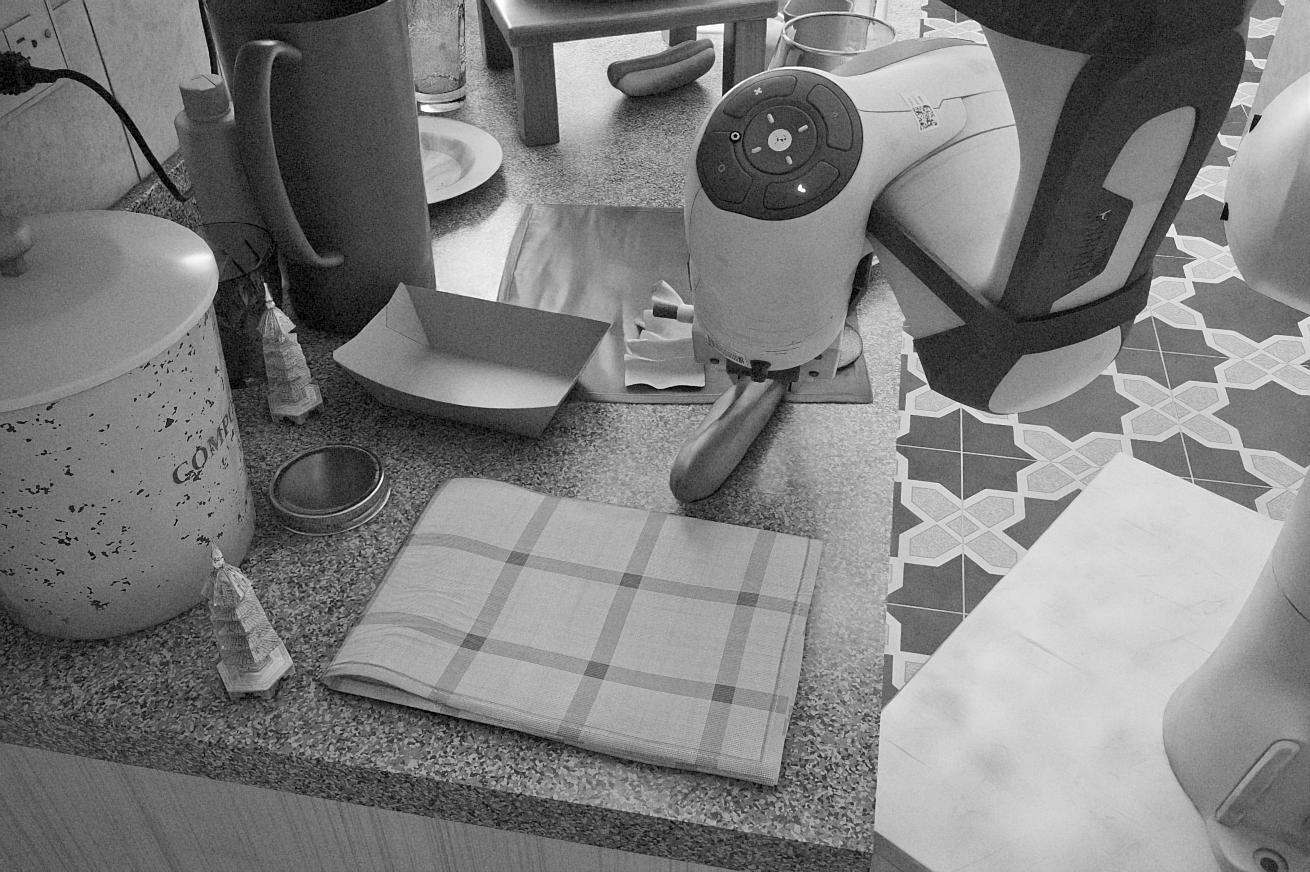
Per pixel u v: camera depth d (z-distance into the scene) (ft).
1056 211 1.321
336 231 2.627
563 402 2.602
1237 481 6.822
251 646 1.897
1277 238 1.462
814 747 1.874
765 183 1.585
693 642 2.023
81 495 1.840
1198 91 1.188
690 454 2.268
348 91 2.436
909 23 4.487
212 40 3.055
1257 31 12.610
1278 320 8.159
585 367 2.626
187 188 3.171
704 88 4.001
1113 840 1.996
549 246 3.148
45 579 1.942
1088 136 1.209
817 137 1.598
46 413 1.722
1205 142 1.287
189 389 1.907
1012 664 2.300
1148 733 2.169
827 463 2.430
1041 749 2.143
